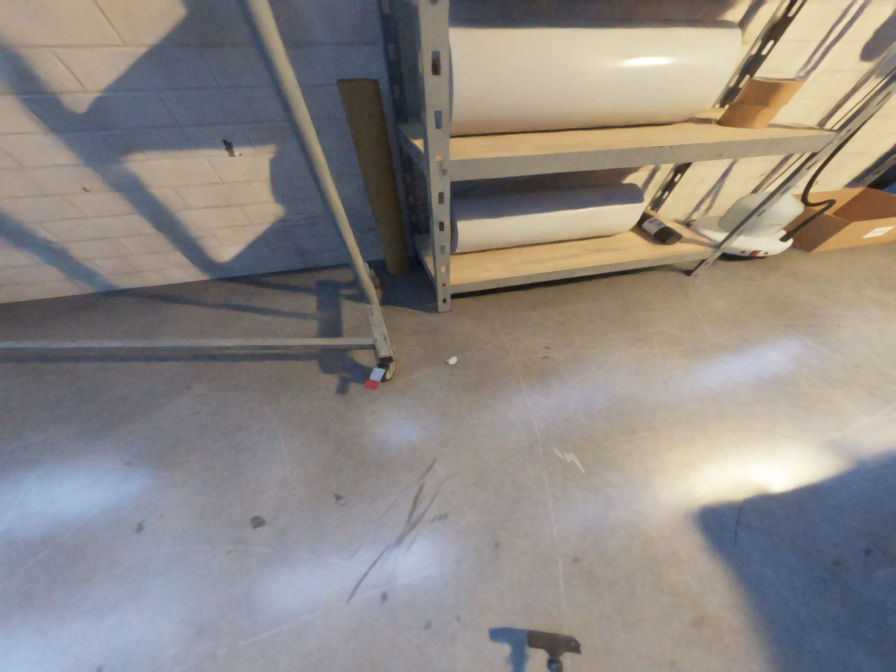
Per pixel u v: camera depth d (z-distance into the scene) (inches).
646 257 37.92
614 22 21.65
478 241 34.93
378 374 27.90
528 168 23.41
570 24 21.02
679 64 23.14
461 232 33.28
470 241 34.63
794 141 26.71
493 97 22.24
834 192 52.15
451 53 19.92
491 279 34.67
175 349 28.29
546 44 20.79
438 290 34.08
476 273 35.45
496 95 22.16
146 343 27.93
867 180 53.43
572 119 25.57
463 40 19.80
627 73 22.81
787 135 26.35
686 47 22.61
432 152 20.70
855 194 53.95
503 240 35.72
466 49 19.99
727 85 33.51
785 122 29.99
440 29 15.44
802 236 48.49
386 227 36.41
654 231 40.59
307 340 28.19
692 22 22.67
